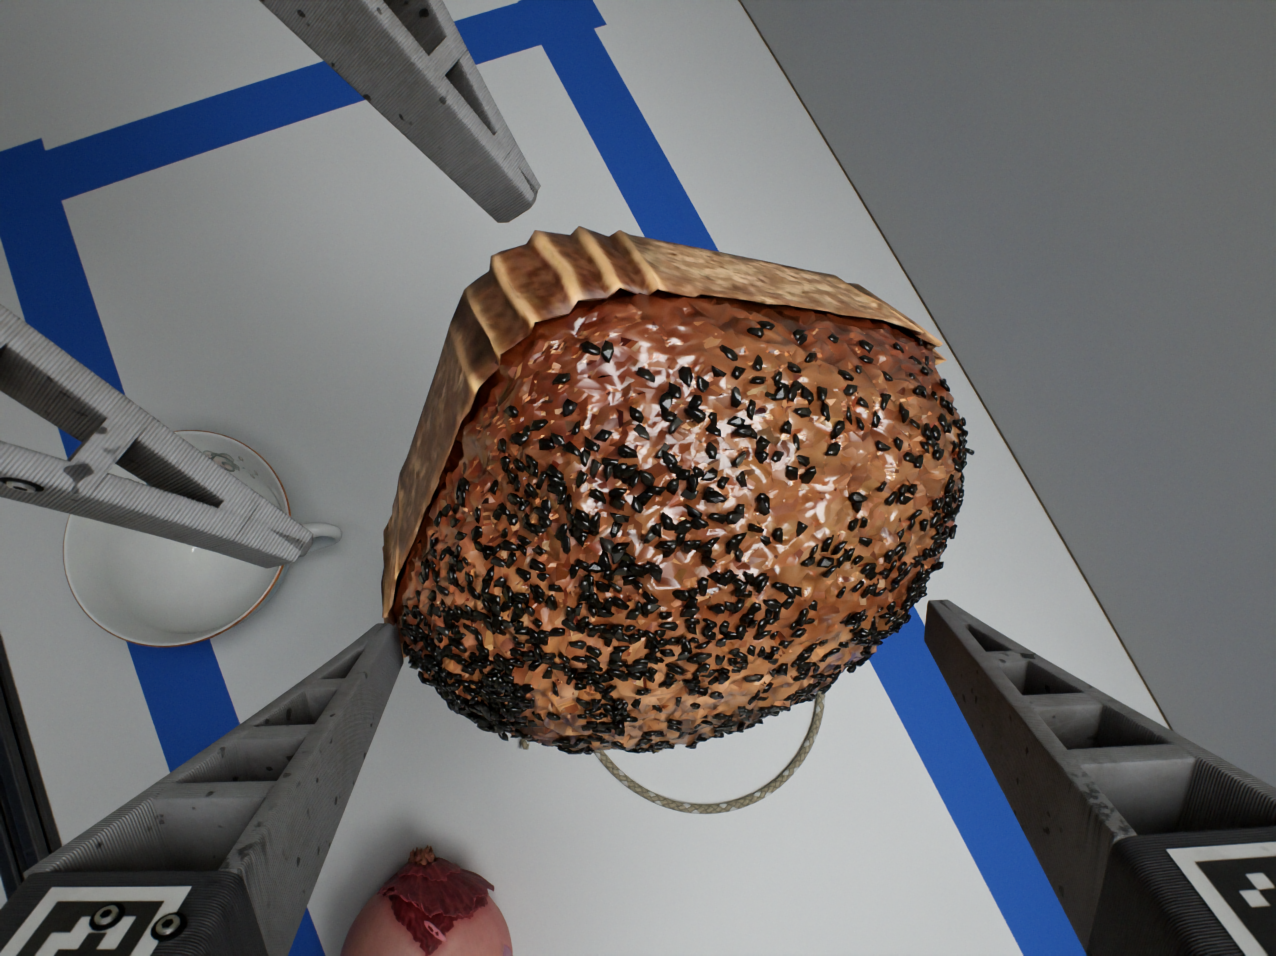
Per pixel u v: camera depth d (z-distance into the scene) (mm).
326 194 502
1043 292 423
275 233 492
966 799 440
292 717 132
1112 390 407
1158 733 111
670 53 556
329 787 121
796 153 544
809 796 433
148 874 94
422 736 423
